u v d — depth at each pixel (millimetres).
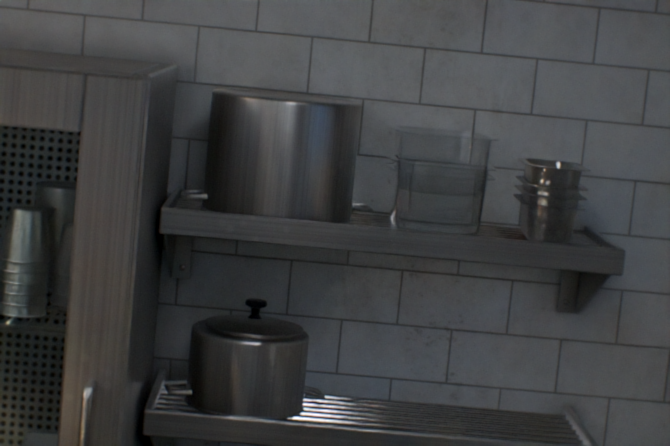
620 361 2871
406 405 2823
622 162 2825
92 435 2261
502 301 2851
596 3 2788
